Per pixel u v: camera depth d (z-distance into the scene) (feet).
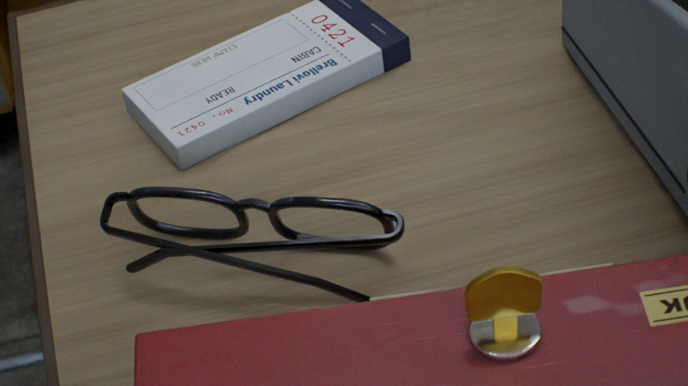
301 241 1.912
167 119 2.226
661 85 1.931
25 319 6.303
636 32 1.969
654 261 1.554
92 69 2.445
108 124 2.317
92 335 1.948
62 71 2.452
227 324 1.556
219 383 1.490
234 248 1.930
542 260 1.962
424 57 2.359
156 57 2.450
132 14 2.566
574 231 1.998
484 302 1.452
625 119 2.111
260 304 1.959
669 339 1.464
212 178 2.180
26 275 6.528
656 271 1.542
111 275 2.038
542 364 1.459
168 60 2.438
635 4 1.943
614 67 2.097
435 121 2.225
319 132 2.237
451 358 1.481
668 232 1.974
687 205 1.954
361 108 2.272
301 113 2.280
